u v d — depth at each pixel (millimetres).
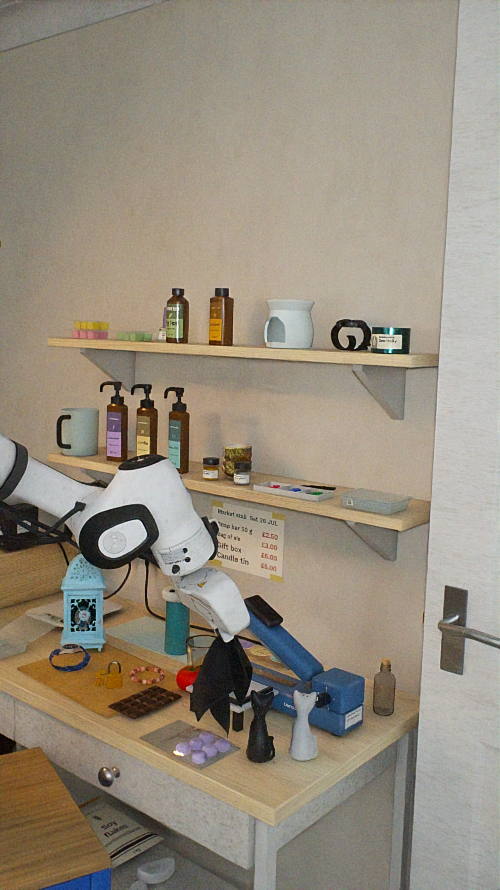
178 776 1367
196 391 1985
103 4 2057
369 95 1632
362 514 1501
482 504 1390
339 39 1664
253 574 1916
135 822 2154
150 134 2012
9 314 2427
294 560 1840
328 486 1737
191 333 1980
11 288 2411
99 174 2137
